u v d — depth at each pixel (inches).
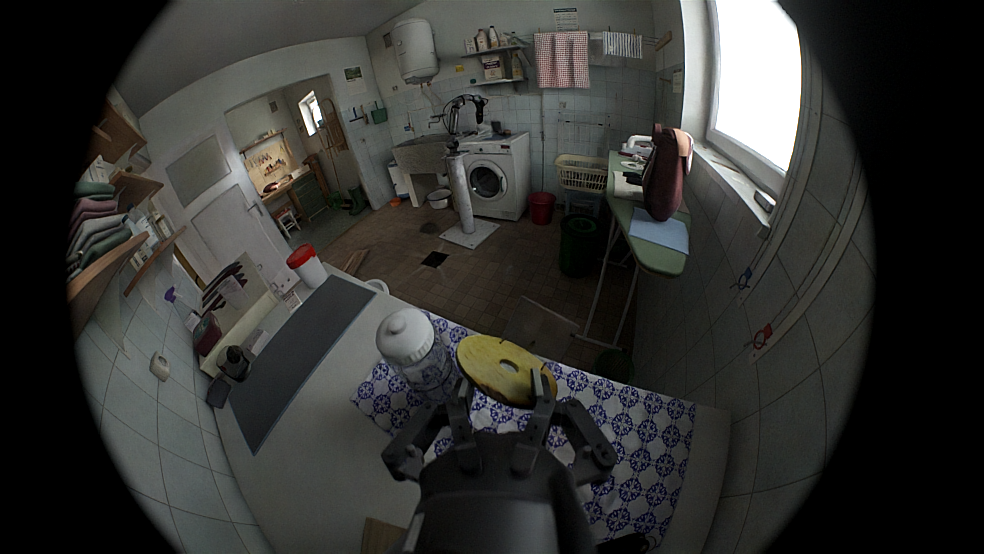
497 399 6.45
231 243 58.02
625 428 10.77
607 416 11.73
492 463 3.87
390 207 126.55
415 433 4.81
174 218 34.63
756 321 9.23
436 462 3.98
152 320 10.36
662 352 28.44
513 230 88.44
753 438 4.92
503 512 2.12
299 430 13.13
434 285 72.81
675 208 20.21
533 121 79.75
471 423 13.27
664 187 19.79
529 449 3.82
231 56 28.69
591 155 73.78
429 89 81.66
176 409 7.57
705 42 14.15
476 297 66.38
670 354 25.28
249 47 31.83
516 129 85.70
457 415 5.41
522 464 3.47
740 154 16.11
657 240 20.71
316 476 10.41
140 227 9.45
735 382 9.70
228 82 36.56
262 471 9.72
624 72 49.07
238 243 60.77
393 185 121.91
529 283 66.99
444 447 12.24
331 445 12.41
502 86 74.87
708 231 20.82
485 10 52.68
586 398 13.02
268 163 113.63
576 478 3.28
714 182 18.96
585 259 59.38
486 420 13.28
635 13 31.04
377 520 8.34
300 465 10.88
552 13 44.99
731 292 13.98
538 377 6.65
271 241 73.64
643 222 23.47
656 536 4.64
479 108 68.79
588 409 12.44
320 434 13.03
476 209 97.15
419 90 91.46
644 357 36.01
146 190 11.07
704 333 17.70
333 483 10.19
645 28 33.31
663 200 20.38
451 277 74.29
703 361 16.11
